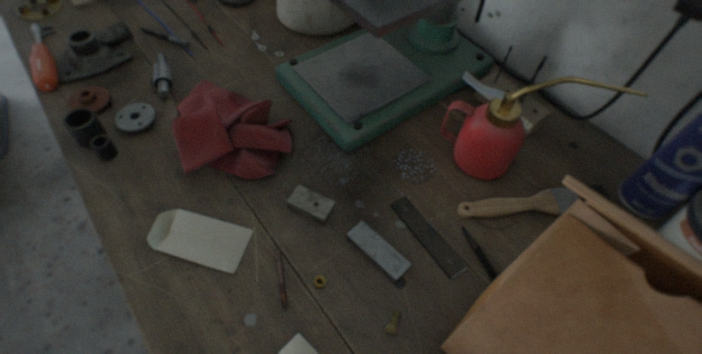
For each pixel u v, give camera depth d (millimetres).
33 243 1428
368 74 630
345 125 569
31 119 1772
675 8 431
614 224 246
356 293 457
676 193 486
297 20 720
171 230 481
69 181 1589
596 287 254
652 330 240
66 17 742
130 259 470
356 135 560
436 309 450
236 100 598
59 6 759
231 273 463
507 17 671
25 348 1227
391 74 632
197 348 415
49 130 1739
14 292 1324
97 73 647
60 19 738
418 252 490
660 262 239
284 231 500
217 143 525
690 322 223
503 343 347
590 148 603
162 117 604
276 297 451
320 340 425
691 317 221
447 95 650
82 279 1358
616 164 586
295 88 614
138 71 663
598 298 257
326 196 533
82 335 1254
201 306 441
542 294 292
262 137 536
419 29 673
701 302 238
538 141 607
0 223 1469
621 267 234
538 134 615
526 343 326
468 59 669
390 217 518
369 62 647
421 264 481
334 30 733
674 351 238
